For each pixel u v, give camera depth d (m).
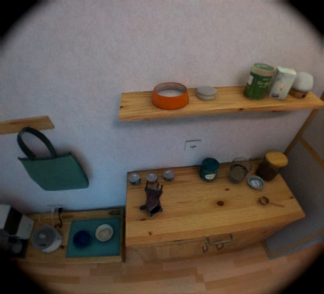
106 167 1.016
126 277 1.262
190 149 0.956
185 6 0.474
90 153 0.911
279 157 0.909
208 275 1.261
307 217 0.915
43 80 0.591
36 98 0.639
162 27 0.514
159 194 0.887
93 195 1.251
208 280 1.234
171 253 1.118
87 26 0.485
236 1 0.468
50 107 0.679
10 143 0.792
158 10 0.476
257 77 0.555
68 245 1.193
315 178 0.860
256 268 1.270
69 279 1.228
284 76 0.556
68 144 0.845
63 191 1.172
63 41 0.506
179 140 0.910
